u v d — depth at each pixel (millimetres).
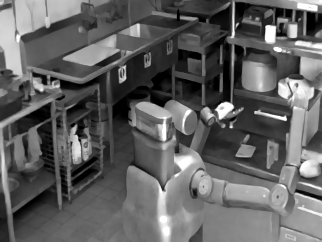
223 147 3831
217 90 7541
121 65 5487
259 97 3894
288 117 3822
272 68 3919
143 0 6875
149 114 2895
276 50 3725
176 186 2953
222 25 7662
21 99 4378
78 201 5122
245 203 2842
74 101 4918
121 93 5555
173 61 6426
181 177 2980
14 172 4336
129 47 6277
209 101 6678
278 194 2733
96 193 5243
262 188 2808
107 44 6222
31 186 4780
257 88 3931
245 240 3752
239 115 4019
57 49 5583
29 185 4795
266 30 3800
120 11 6366
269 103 3870
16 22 5131
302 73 4626
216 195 2947
